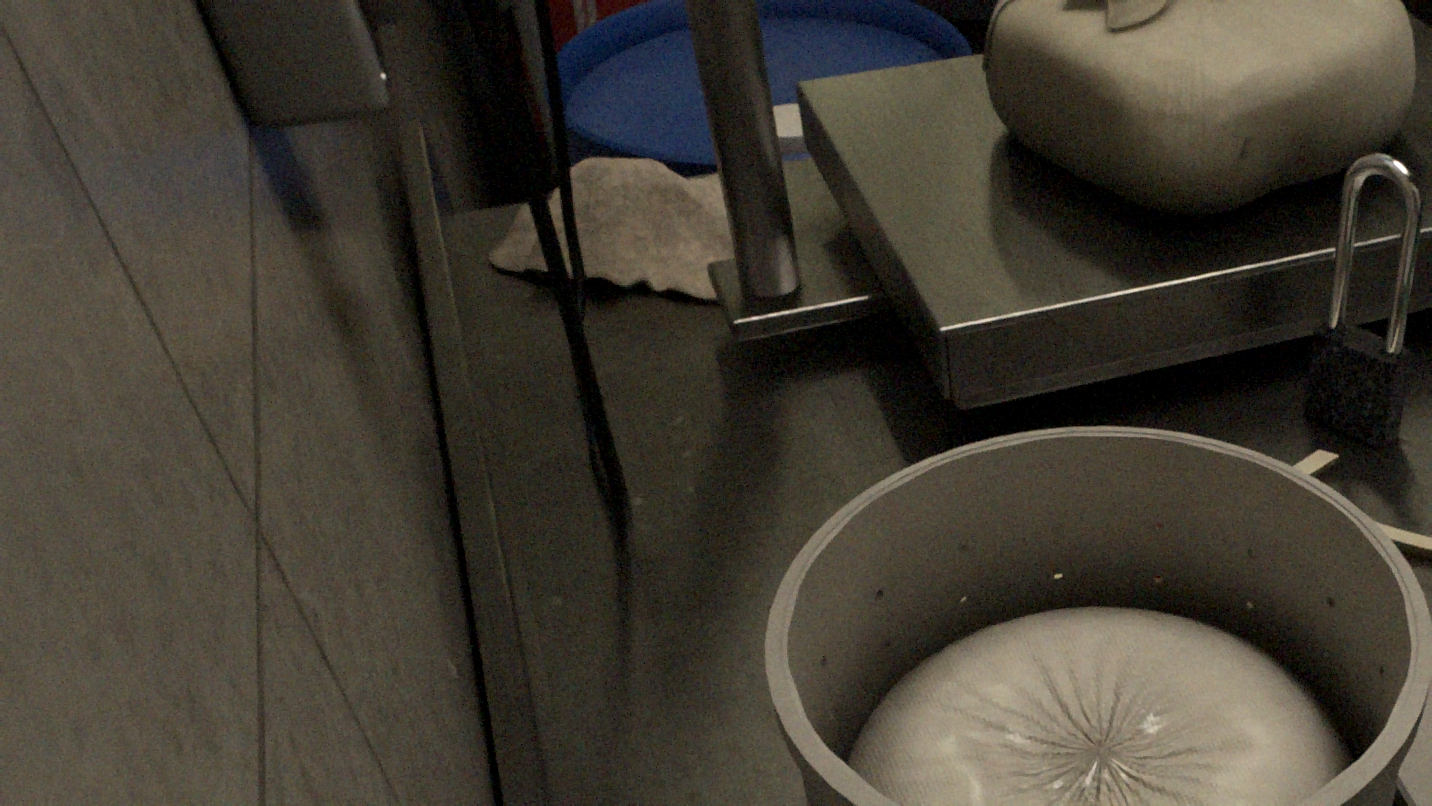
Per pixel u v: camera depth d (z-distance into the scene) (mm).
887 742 544
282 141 528
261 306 412
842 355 863
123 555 248
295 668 336
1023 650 574
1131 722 553
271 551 345
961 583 592
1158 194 803
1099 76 787
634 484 779
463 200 1588
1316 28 799
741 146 791
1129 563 604
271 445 375
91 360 260
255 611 317
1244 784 527
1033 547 595
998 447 557
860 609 554
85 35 315
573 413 822
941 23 1503
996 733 547
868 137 893
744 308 844
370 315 621
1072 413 824
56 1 301
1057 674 566
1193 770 534
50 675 206
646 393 836
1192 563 596
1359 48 804
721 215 922
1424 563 736
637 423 816
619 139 1396
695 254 924
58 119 280
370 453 521
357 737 377
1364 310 849
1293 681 569
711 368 853
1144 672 566
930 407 827
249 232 425
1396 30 827
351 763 363
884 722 553
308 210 540
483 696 630
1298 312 822
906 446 803
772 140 800
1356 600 541
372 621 439
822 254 885
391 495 540
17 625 200
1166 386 842
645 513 763
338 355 514
